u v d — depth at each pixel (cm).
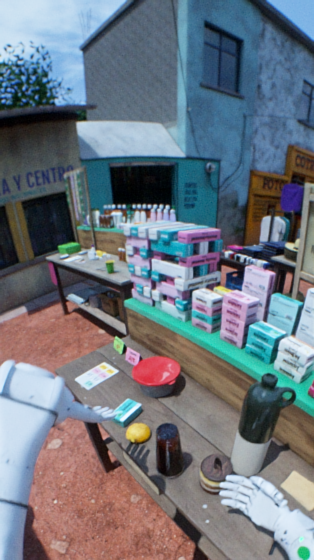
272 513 56.4
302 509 72.4
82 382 102.9
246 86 236.8
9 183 209.9
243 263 267.6
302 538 47.4
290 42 170.5
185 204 395.0
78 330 279.2
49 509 151.6
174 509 128.7
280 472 79.5
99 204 311.3
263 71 219.3
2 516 29.1
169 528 148.0
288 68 222.2
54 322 295.7
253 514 60.3
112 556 137.4
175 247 74.8
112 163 271.2
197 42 143.9
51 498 156.0
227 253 274.2
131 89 247.2
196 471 79.3
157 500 131.3
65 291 362.5
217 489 72.4
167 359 99.5
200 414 92.9
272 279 71.5
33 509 151.1
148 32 138.8
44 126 174.8
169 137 297.4
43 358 246.8
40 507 152.1
